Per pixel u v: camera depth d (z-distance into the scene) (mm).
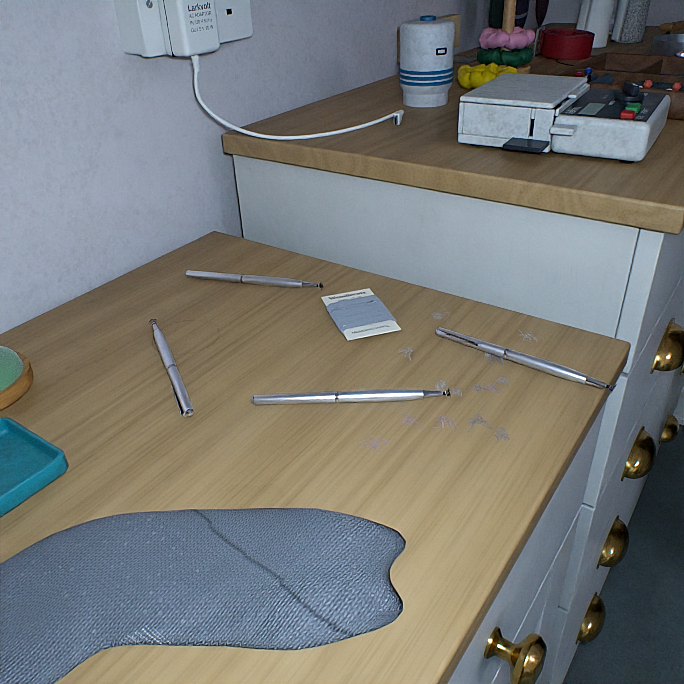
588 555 735
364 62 911
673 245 552
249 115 754
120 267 663
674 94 643
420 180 569
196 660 287
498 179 526
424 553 332
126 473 391
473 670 375
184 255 662
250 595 308
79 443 417
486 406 432
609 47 1059
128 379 476
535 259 550
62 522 360
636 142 523
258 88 753
